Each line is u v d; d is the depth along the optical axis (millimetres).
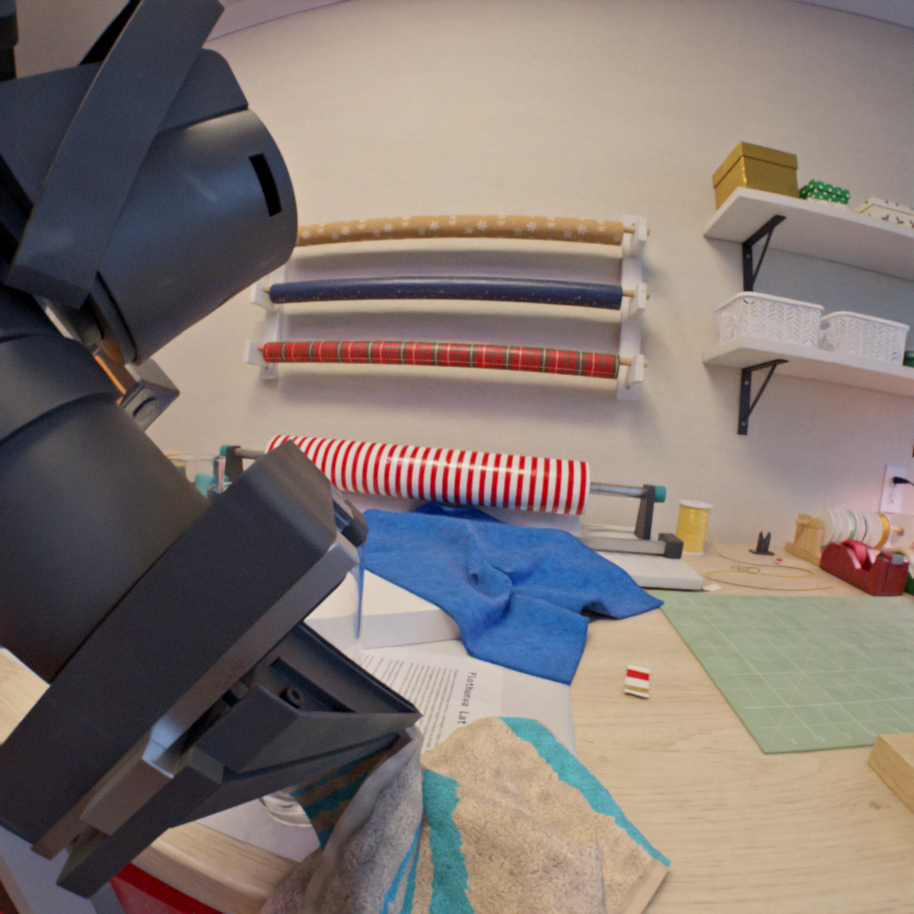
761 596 474
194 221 77
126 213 65
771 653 328
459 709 265
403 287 788
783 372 724
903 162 626
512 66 778
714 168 728
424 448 735
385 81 832
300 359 846
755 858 134
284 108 882
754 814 160
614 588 489
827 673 282
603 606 413
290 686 95
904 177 631
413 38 807
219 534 56
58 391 58
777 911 107
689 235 757
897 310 675
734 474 786
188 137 71
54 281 56
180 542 54
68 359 63
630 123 749
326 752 93
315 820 140
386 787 126
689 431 797
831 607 424
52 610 51
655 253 775
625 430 820
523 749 195
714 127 715
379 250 873
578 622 377
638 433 816
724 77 692
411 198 851
